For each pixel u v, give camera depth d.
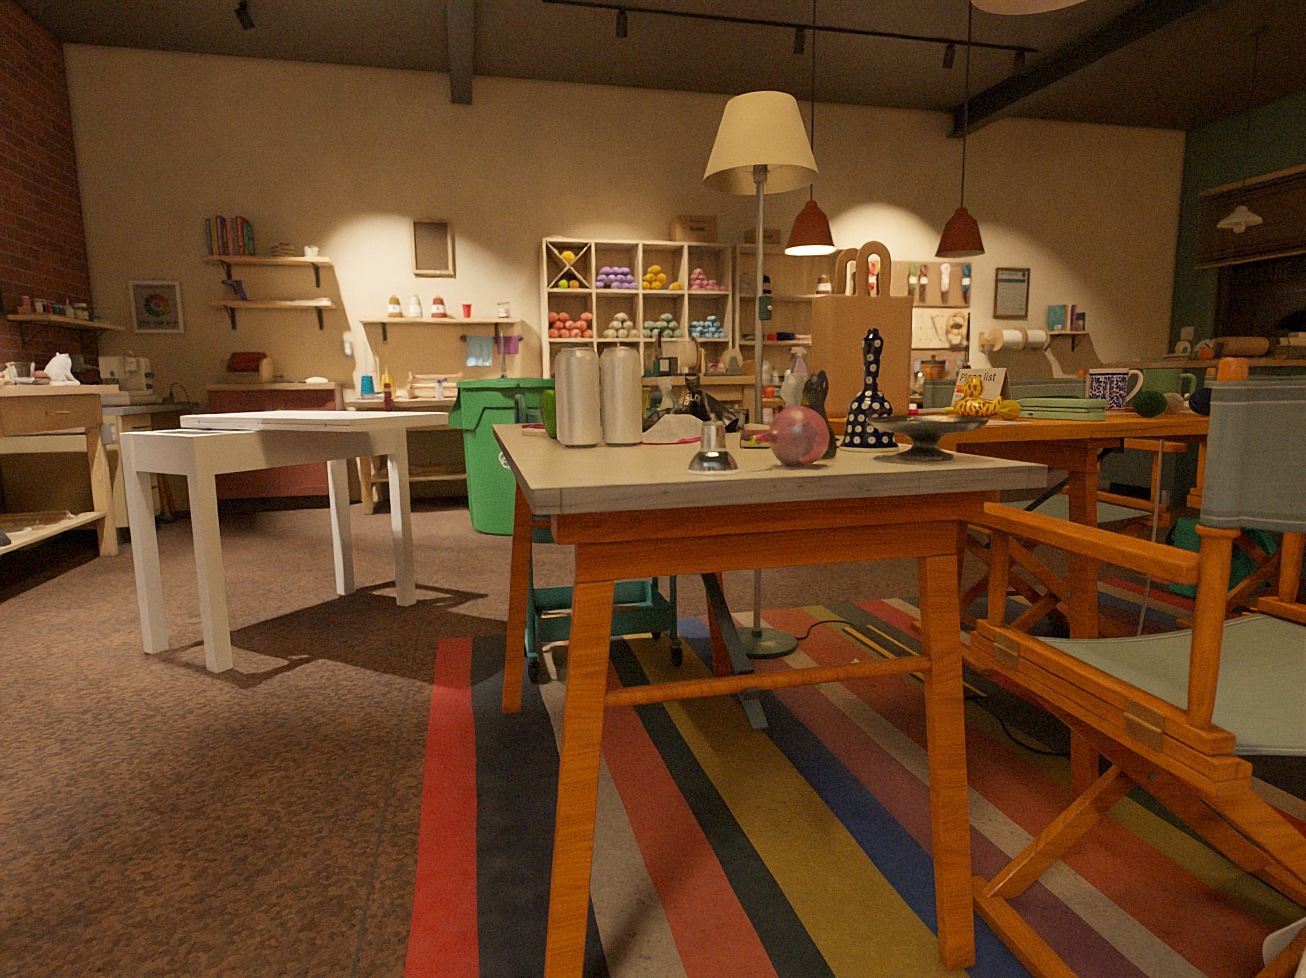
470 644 2.435
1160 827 1.402
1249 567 2.693
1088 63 4.765
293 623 2.676
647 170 5.643
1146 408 1.440
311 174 5.119
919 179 6.169
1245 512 0.768
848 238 6.093
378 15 4.402
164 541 4.129
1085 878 1.264
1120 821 1.423
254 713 1.946
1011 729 1.799
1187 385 4.651
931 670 0.996
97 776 1.641
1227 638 1.175
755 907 1.205
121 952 1.129
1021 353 6.618
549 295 5.558
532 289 5.564
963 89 5.666
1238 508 0.752
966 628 2.522
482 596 2.981
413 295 5.281
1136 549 0.840
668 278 5.781
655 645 2.402
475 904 1.221
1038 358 6.666
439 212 5.342
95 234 4.872
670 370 3.792
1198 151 6.609
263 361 4.962
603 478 0.815
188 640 2.513
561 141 5.471
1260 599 1.244
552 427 1.362
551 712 1.926
